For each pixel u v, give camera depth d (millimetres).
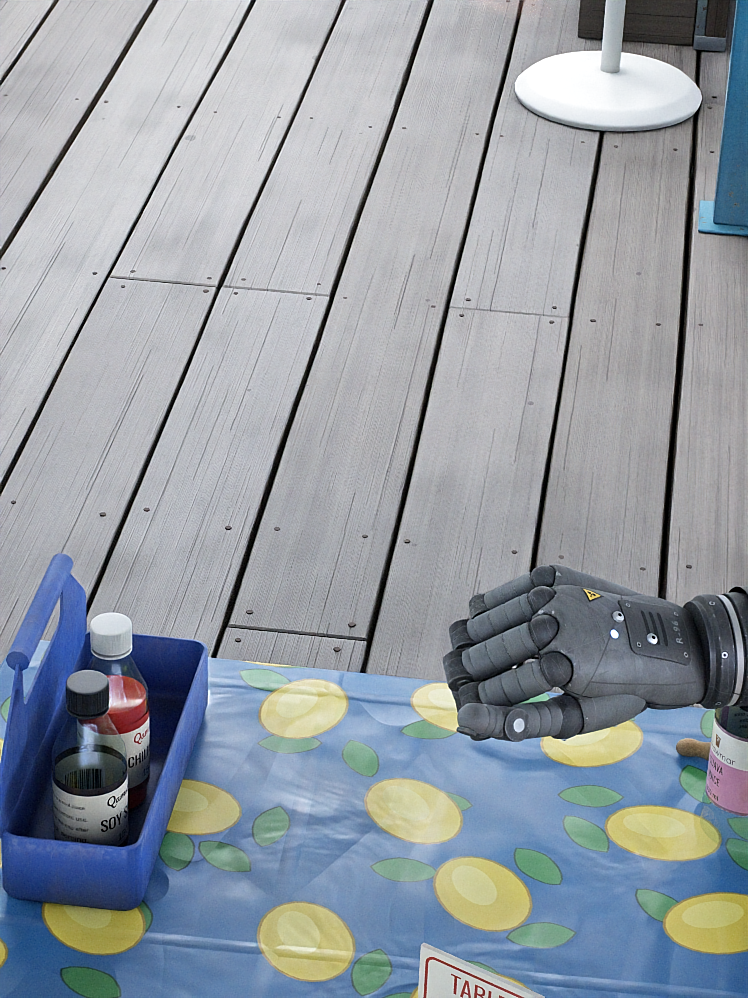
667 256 4364
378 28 5289
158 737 1843
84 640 1863
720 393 3933
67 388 3879
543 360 4011
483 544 3522
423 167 4663
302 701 1897
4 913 1676
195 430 3776
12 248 4303
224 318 4099
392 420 3824
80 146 4694
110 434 3759
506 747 1855
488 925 1682
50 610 1713
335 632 3323
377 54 5158
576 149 4761
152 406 3838
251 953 1650
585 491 3658
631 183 4631
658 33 5248
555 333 4094
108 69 5031
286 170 4628
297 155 4690
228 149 4705
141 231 4379
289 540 3517
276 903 1694
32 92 4913
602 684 1275
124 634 1701
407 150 4730
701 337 4098
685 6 5212
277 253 4320
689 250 4411
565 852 1751
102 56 5091
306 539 3521
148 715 1742
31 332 4035
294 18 5326
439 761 1837
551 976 1641
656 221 4489
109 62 5064
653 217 4503
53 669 1768
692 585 3450
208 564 3453
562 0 5475
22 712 1686
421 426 3872
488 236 4412
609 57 4934
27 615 1700
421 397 3890
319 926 1675
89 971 1630
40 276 4213
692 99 4927
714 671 1307
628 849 1757
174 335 4044
